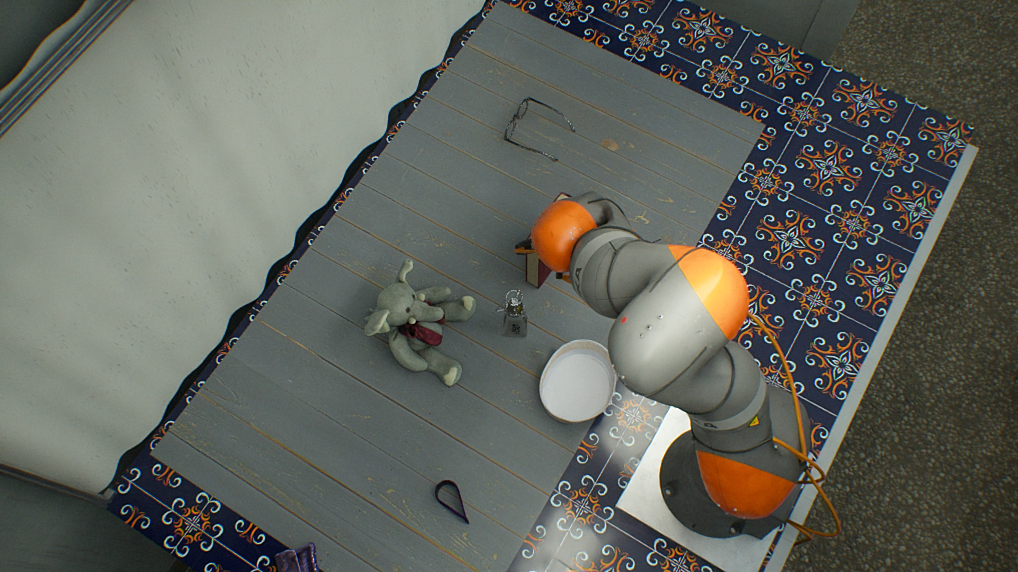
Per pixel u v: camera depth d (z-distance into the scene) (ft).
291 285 6.703
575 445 6.168
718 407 4.109
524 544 5.912
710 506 5.492
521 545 5.909
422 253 6.786
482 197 6.970
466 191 6.995
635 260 4.156
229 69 5.122
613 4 7.707
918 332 9.615
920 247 6.728
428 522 5.980
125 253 5.062
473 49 7.545
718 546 5.825
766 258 6.709
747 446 4.391
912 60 11.039
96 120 4.347
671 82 7.365
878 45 11.142
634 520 5.958
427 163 7.105
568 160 7.087
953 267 9.911
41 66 3.792
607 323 6.524
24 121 3.935
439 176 7.055
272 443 6.221
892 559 8.687
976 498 8.901
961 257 9.958
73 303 4.862
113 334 5.342
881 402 9.315
